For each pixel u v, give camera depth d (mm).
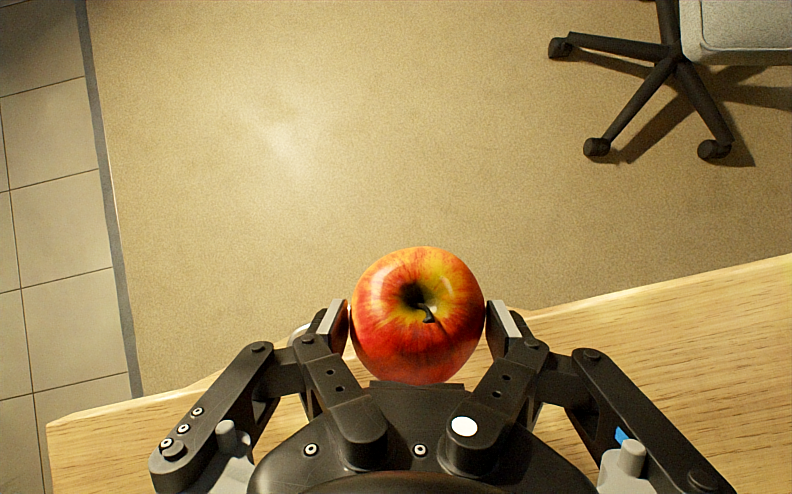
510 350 130
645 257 965
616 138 1001
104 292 1037
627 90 1013
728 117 990
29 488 993
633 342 247
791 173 966
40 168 1086
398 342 154
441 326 157
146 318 1023
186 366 1003
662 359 244
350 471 86
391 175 1025
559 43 986
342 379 110
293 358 139
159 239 1044
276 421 254
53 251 1058
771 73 995
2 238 1071
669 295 248
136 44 1110
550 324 251
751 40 548
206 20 1105
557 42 986
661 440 90
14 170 1091
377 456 86
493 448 83
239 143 1060
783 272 246
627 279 962
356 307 171
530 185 1001
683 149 988
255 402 137
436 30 1061
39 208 1074
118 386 1008
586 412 124
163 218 1050
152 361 1010
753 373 240
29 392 1020
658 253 964
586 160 999
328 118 1052
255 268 1020
